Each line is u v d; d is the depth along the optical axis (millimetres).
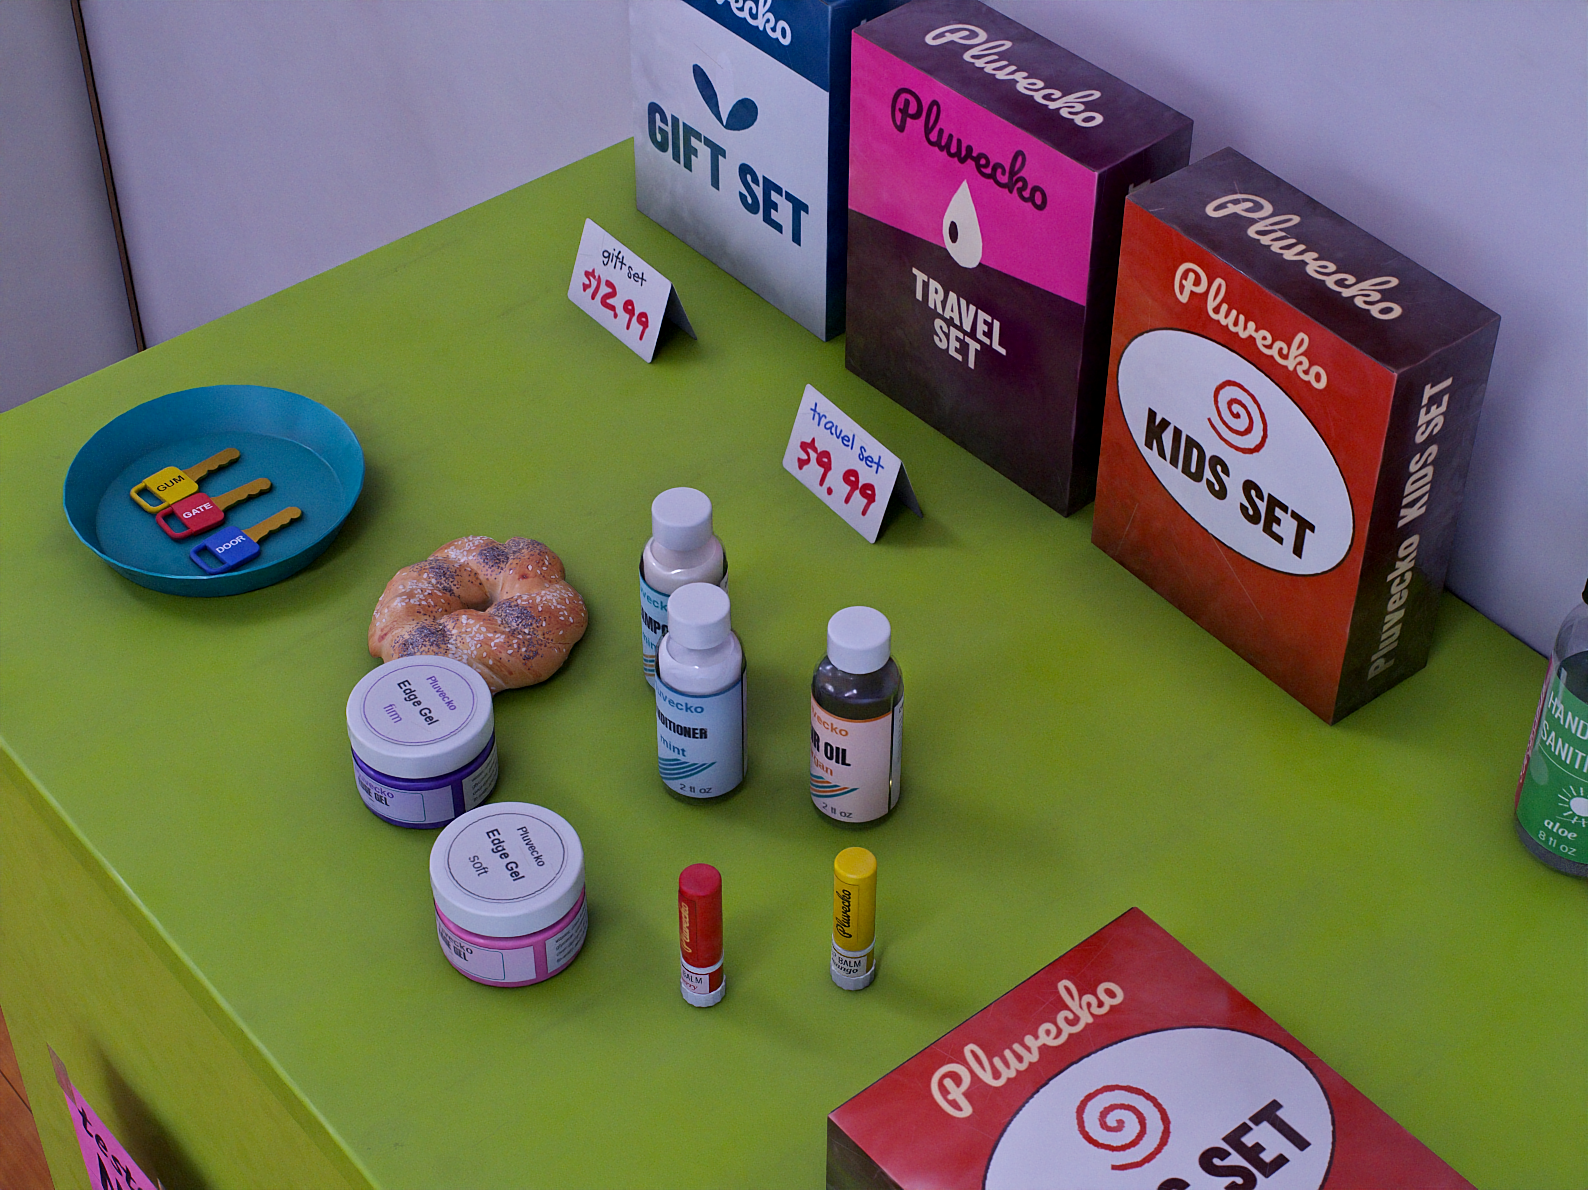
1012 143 1195
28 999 1433
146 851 1139
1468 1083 1055
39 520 1288
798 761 1177
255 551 1262
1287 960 1099
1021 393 1271
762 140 1349
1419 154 1157
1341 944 1105
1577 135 1086
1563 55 1074
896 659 1222
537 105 1737
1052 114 1193
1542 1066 1061
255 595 1251
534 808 1096
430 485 1307
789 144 1332
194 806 1157
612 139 1682
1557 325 1138
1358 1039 1070
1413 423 1093
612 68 1645
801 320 1394
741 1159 1029
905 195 1269
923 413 1338
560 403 1351
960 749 1182
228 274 2272
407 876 1129
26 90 2280
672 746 1137
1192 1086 979
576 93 1692
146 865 1133
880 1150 959
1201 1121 968
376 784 1134
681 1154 1030
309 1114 1048
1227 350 1139
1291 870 1133
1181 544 1222
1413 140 1157
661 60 1386
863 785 1128
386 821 1149
